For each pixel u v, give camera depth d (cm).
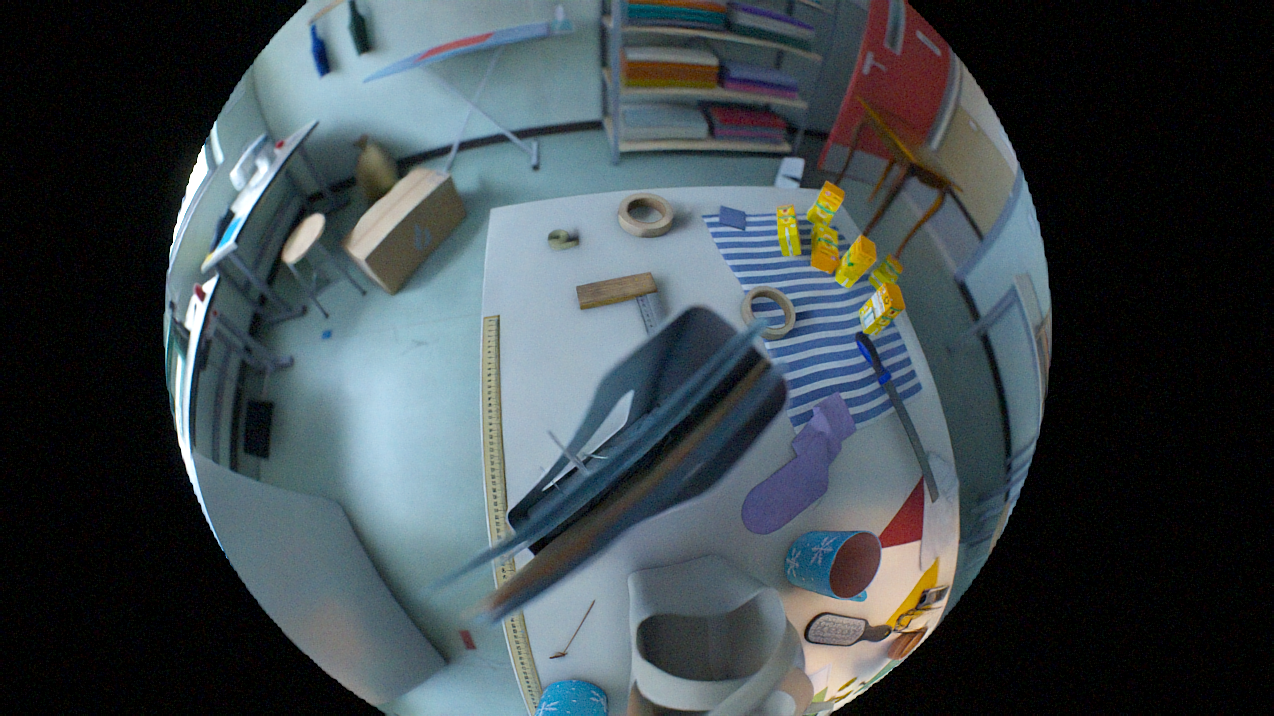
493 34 128.1
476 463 114.6
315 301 135.4
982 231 183.1
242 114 79.7
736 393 17.4
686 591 28.1
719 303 58.2
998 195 136.8
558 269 61.9
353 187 205.1
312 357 134.6
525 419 48.8
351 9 80.6
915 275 158.5
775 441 46.3
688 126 182.7
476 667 73.1
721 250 63.9
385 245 134.0
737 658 28.0
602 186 185.7
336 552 75.3
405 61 122.8
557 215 69.0
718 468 21.1
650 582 31.6
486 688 67.6
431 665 63.2
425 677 54.0
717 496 42.9
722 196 72.3
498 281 60.9
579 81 184.2
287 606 29.9
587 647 32.2
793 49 127.4
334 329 142.6
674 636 32.7
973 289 140.2
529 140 214.6
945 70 78.9
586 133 216.9
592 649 32.1
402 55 134.9
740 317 56.8
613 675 29.6
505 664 75.5
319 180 166.4
